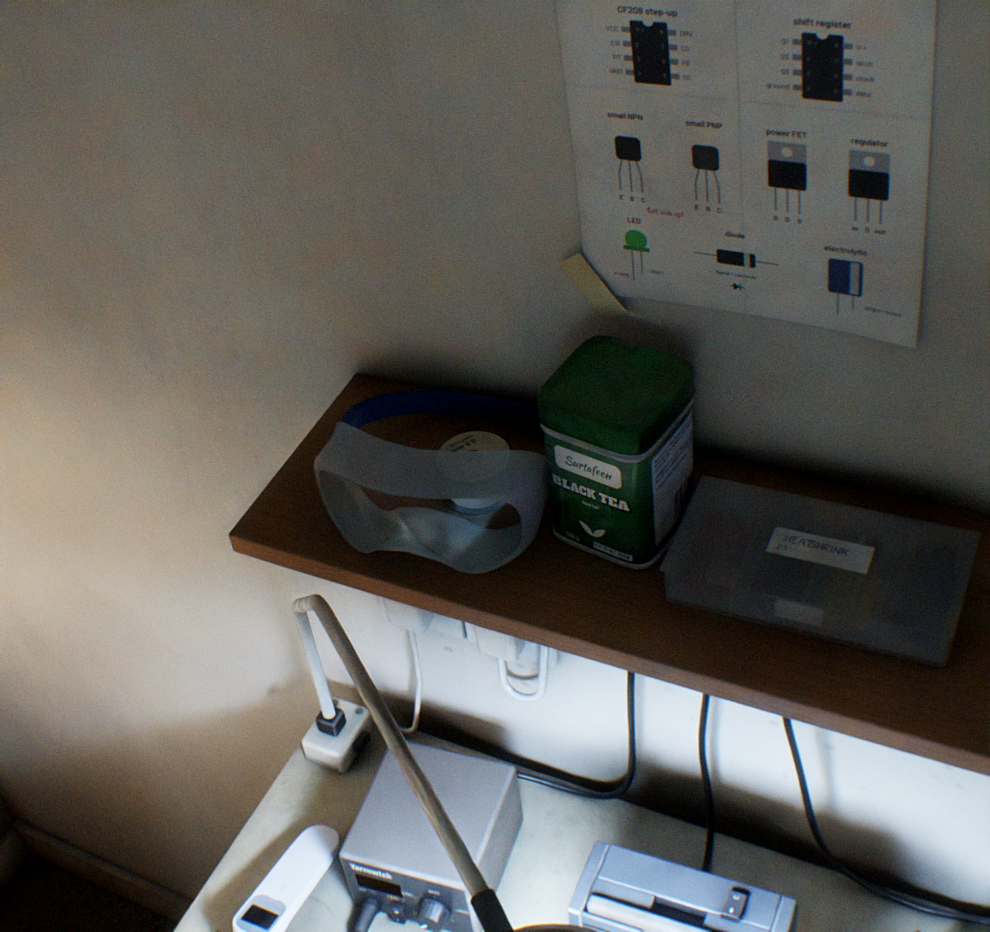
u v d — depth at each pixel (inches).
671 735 47.70
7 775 82.24
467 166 36.65
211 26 37.94
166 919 82.47
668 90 32.24
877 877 47.04
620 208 35.02
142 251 45.41
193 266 44.63
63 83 42.26
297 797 52.39
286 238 41.72
